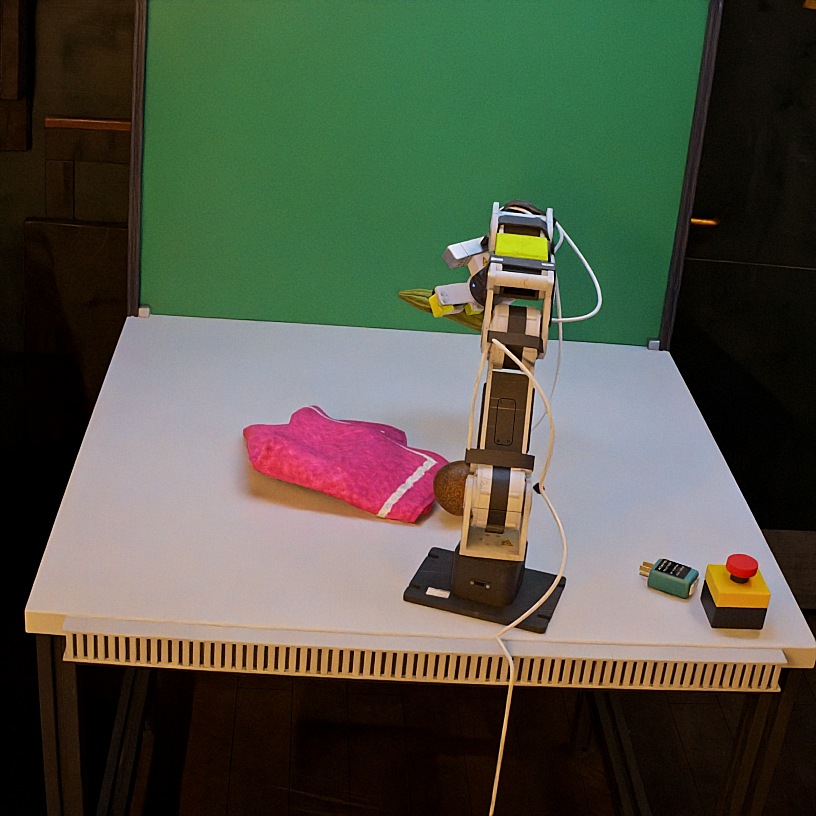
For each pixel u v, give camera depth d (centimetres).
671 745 299.3
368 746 291.1
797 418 327.5
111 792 237.6
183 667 167.2
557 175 246.6
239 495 197.1
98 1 271.1
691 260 309.8
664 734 302.7
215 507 193.5
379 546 188.2
